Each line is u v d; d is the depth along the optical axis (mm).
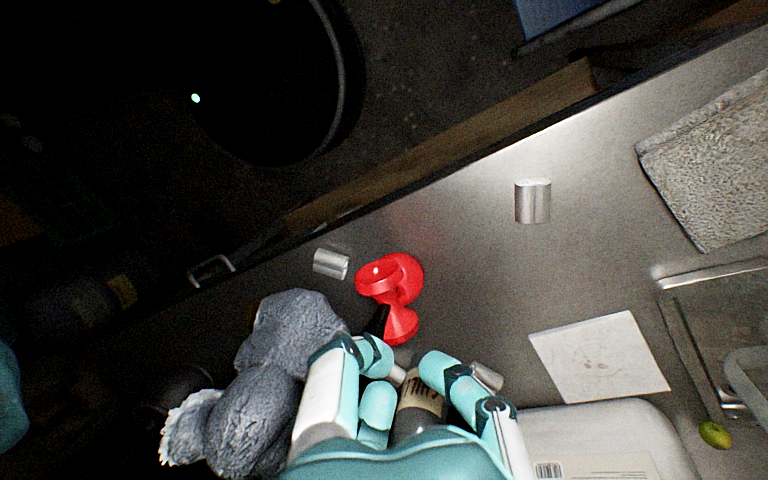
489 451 92
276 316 424
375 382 211
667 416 409
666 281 336
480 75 1042
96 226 1747
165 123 1395
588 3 720
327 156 1278
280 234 1488
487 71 1033
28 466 1458
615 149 307
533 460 398
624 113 295
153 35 693
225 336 555
